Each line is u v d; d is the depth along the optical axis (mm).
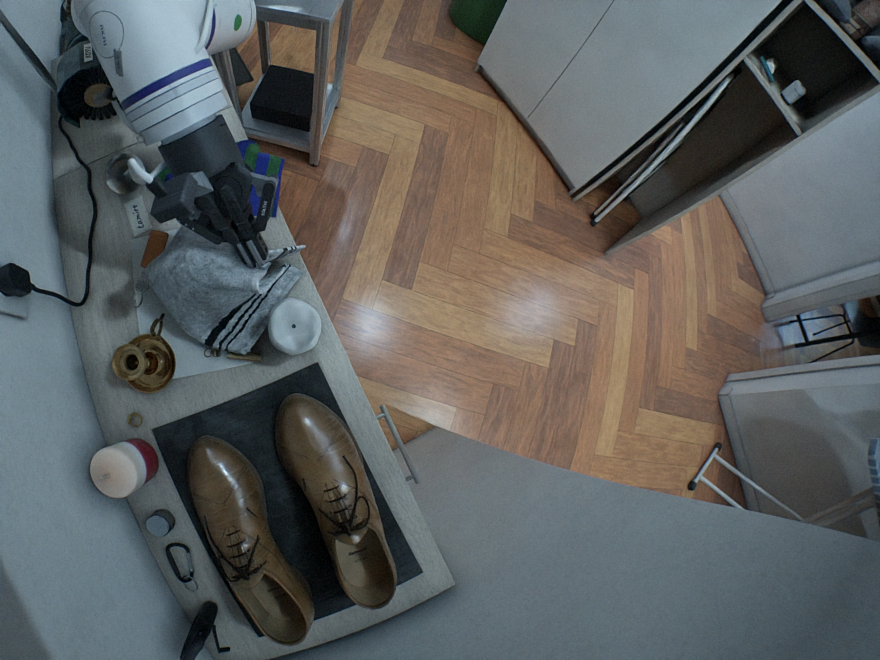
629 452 1061
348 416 464
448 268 1453
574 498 402
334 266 1460
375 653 272
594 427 1137
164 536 384
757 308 1265
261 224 382
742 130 825
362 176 1628
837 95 342
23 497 236
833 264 768
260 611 306
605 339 1297
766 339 1166
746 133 809
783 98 475
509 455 693
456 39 2055
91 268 548
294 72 1559
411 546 380
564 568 271
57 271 527
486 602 290
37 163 572
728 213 1571
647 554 198
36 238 494
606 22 1017
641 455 1044
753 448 799
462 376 1272
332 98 1625
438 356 1308
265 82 1533
